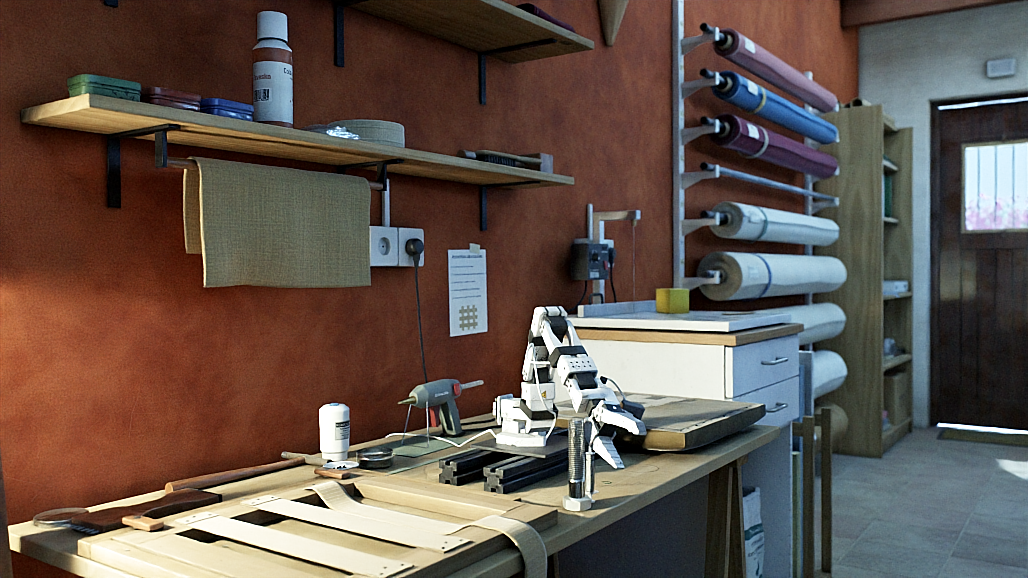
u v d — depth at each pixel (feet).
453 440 5.778
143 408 4.563
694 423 5.401
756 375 7.037
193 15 4.802
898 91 17.391
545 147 7.837
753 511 7.773
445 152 6.647
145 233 4.568
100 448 4.368
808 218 12.664
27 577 4.074
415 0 5.653
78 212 4.269
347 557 3.192
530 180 6.692
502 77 7.272
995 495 12.132
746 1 12.219
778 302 13.490
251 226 4.564
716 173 9.862
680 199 10.121
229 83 5.002
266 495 4.080
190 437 4.799
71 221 4.240
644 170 9.530
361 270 5.250
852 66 17.385
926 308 17.166
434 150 6.537
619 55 9.025
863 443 14.694
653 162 9.719
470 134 6.908
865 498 12.021
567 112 8.156
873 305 14.558
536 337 4.689
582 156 8.394
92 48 4.324
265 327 5.226
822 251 15.031
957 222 17.310
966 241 17.225
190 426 4.799
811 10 14.933
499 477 4.380
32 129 4.083
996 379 16.985
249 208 4.554
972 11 16.593
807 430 8.159
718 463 5.248
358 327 5.879
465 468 4.607
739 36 10.211
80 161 4.276
